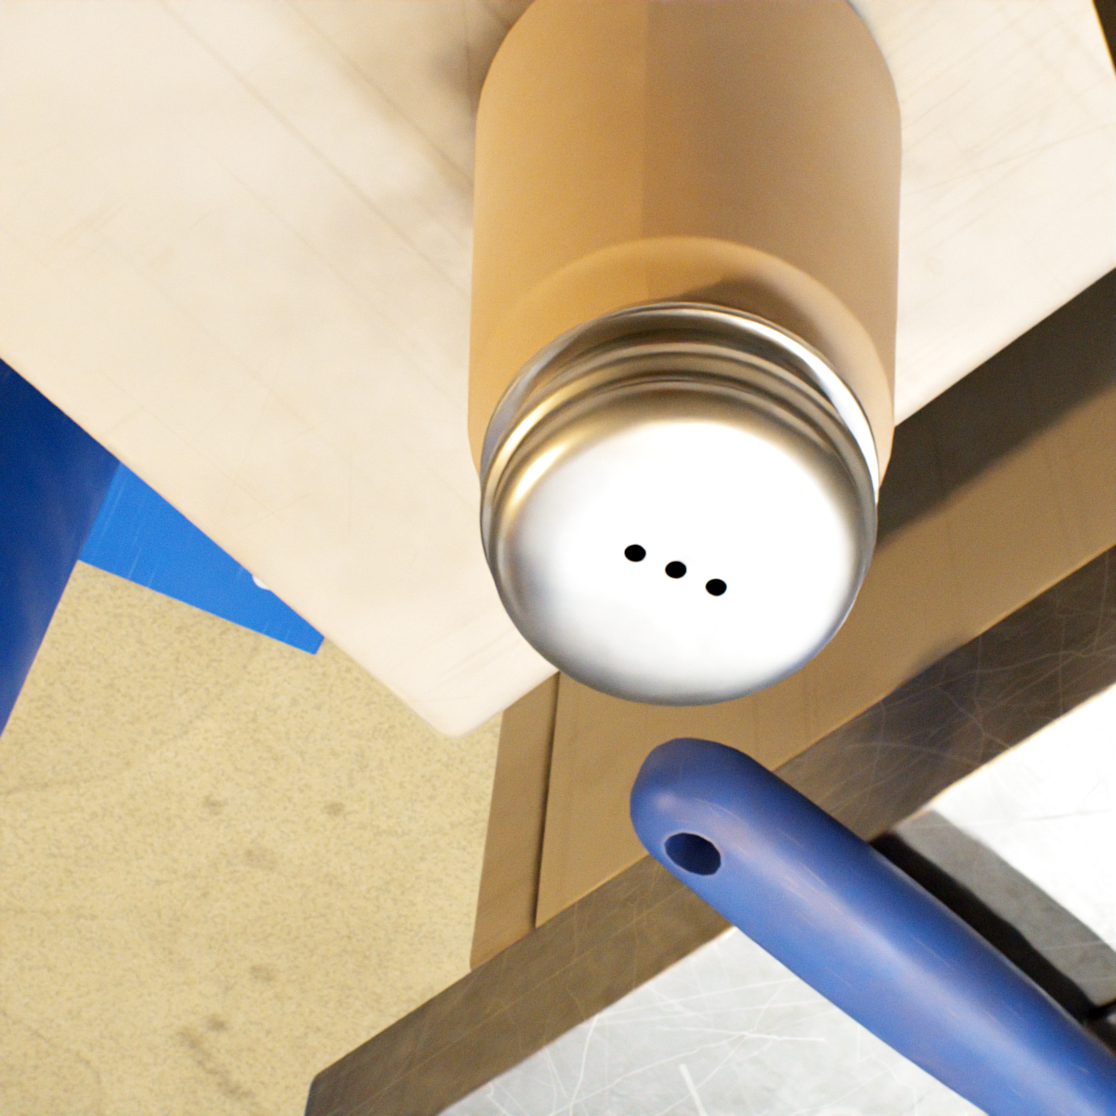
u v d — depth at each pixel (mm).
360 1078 405
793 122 253
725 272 227
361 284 324
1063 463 371
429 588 353
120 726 1488
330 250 322
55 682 1471
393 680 363
